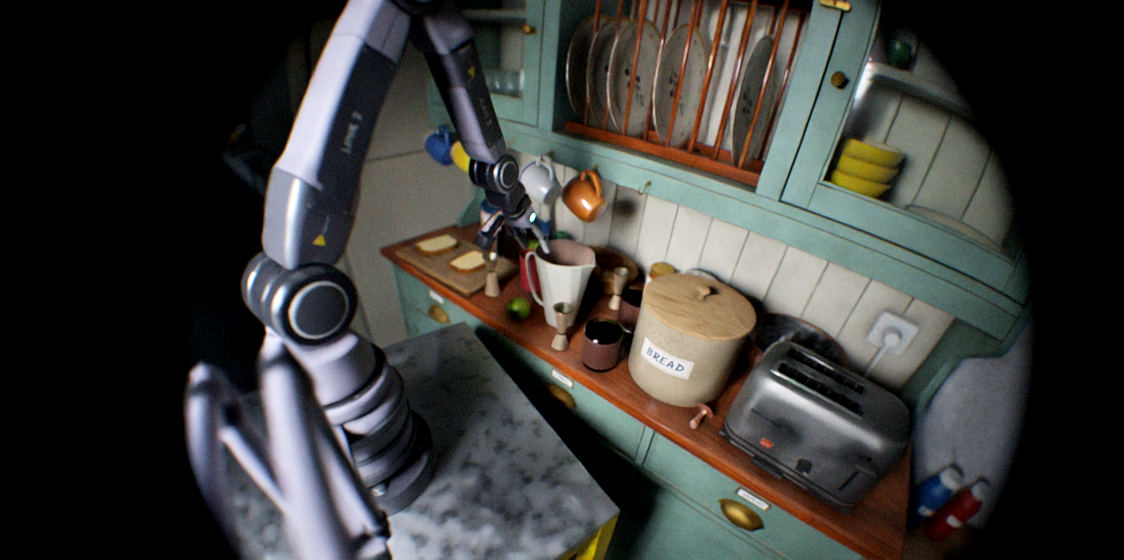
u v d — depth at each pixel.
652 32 0.766
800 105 0.548
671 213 1.047
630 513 0.955
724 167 0.704
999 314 0.496
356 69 0.315
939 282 0.538
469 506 0.570
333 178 0.340
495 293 1.021
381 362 0.488
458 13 0.380
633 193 1.088
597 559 0.699
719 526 0.818
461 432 0.674
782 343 0.697
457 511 0.561
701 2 0.705
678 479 0.827
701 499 0.812
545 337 0.916
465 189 1.441
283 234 0.329
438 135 1.024
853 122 0.708
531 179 0.861
